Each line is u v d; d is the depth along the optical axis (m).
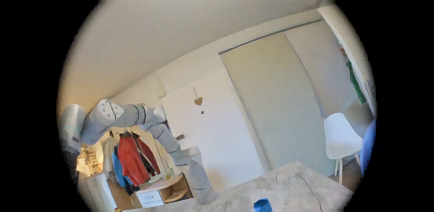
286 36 1.917
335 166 1.642
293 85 1.854
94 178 1.847
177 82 2.160
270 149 1.828
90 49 1.171
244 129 1.931
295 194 0.602
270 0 1.564
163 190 1.763
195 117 2.046
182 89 2.132
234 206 0.751
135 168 1.839
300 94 1.828
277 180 0.850
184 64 2.171
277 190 0.728
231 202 0.816
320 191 0.514
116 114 0.471
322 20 1.894
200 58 2.141
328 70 1.825
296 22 1.964
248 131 1.920
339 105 1.755
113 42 1.283
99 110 0.408
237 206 0.739
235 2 1.464
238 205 0.746
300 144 1.768
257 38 1.977
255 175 1.848
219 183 1.910
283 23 1.996
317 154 1.712
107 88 2.020
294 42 1.945
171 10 1.269
